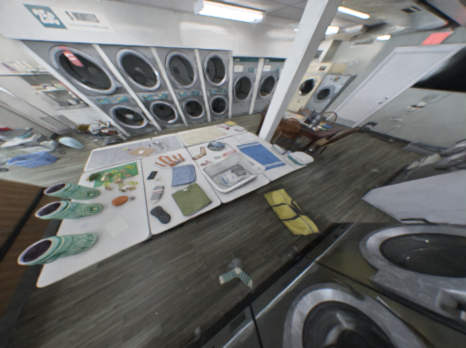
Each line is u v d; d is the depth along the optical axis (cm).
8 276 98.4
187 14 185.6
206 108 353.6
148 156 135.1
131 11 162.3
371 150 274.7
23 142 206.2
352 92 328.9
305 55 84.9
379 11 120.4
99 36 167.6
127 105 260.3
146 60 213.3
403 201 137.5
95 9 150.2
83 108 267.3
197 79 275.3
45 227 134.0
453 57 202.8
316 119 197.5
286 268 109.0
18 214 121.8
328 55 361.9
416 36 222.3
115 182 100.6
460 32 192.7
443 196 111.7
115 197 93.4
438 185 111.9
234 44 244.6
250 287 105.6
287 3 153.2
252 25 231.8
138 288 104.9
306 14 72.1
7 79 217.2
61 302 98.6
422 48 222.7
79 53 176.0
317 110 405.5
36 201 138.5
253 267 116.2
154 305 97.7
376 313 44.1
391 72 265.0
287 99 117.7
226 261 119.6
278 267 116.4
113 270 113.9
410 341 35.1
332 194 181.7
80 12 147.5
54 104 269.4
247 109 433.3
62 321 91.4
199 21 197.2
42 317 92.7
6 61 202.5
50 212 70.6
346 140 309.6
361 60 329.5
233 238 135.3
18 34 142.3
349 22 221.4
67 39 158.7
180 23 190.0
